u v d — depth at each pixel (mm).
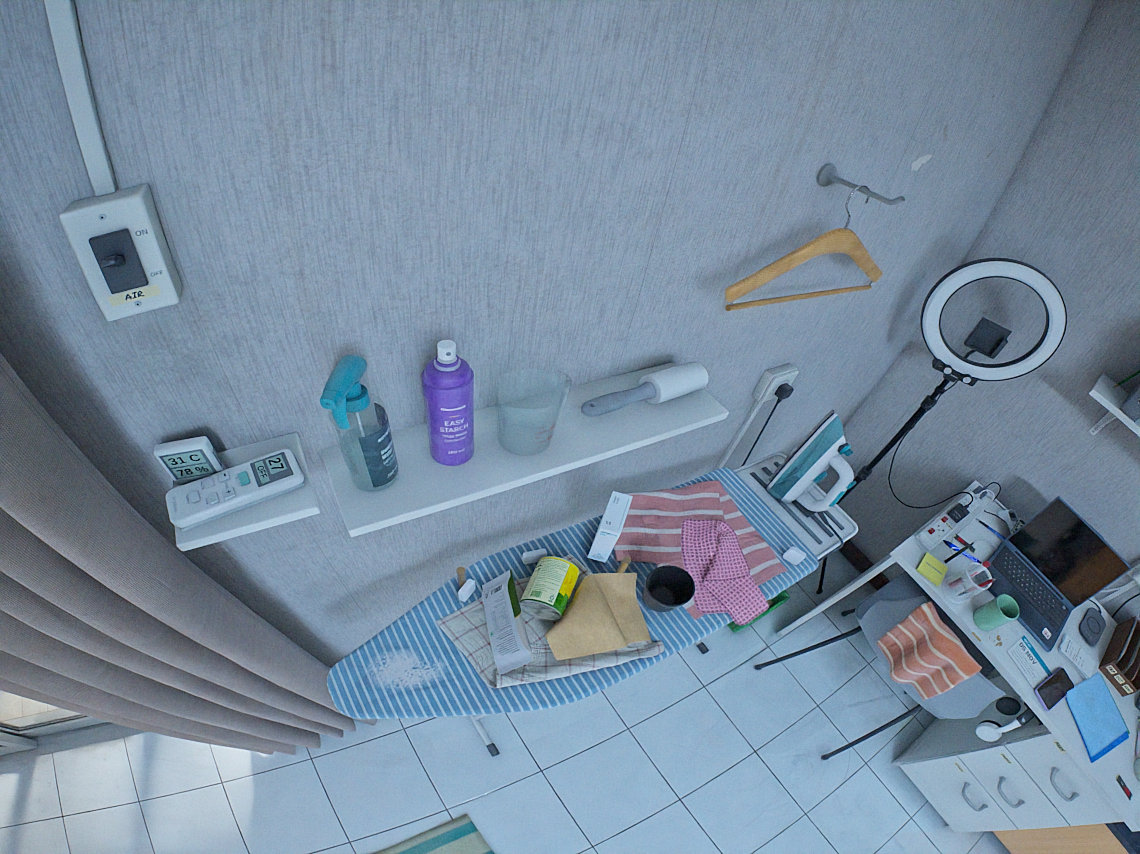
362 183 404
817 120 579
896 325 1296
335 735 1140
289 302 458
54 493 279
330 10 272
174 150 296
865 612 1257
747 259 751
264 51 274
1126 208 751
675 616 860
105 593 380
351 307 500
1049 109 805
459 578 814
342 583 918
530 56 375
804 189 681
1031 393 1142
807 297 779
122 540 361
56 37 175
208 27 238
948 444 1431
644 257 647
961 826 985
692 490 1084
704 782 1235
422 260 499
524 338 661
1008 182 995
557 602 775
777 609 1729
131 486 504
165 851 809
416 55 334
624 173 527
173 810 911
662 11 381
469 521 963
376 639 758
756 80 490
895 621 1034
